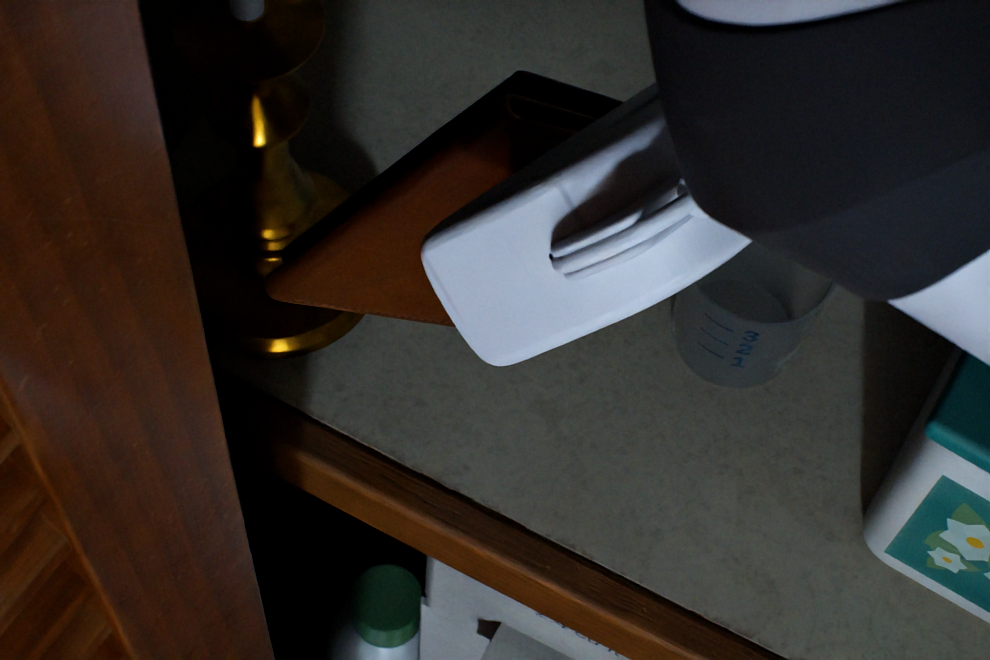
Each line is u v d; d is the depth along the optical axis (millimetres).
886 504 598
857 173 172
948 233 175
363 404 644
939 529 578
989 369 539
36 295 282
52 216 272
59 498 338
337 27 730
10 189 256
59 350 301
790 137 178
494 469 635
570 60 731
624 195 328
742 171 188
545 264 344
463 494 629
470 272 359
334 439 635
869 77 167
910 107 164
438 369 653
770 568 624
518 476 634
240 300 644
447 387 650
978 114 157
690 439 647
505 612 729
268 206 607
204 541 438
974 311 195
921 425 583
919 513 577
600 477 637
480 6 742
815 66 172
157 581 421
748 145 185
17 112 245
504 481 633
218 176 688
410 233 457
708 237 332
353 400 644
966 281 187
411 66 723
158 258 318
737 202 193
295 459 635
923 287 189
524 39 735
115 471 357
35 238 271
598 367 659
